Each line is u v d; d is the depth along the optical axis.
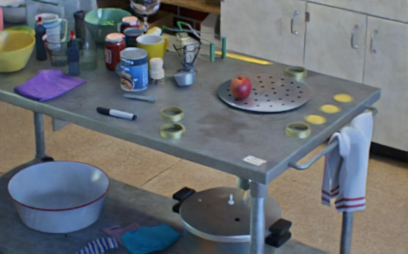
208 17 5.741
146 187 4.829
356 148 3.284
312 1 4.922
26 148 5.167
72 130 5.344
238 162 3.087
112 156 5.096
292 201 4.719
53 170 4.225
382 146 5.083
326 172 3.288
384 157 5.092
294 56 5.086
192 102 3.453
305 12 4.957
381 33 4.777
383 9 4.728
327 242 4.417
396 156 5.058
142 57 3.494
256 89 3.518
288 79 3.593
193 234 3.654
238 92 3.417
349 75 4.951
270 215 3.670
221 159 3.107
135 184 4.854
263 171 3.039
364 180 3.322
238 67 3.712
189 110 3.399
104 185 4.126
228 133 3.254
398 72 4.799
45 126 5.384
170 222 4.058
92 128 3.357
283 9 5.027
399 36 4.731
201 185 4.847
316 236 4.459
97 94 3.507
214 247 3.616
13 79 3.617
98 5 6.121
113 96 3.493
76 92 3.521
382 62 4.827
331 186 3.399
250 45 5.208
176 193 3.802
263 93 3.490
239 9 5.169
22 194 4.152
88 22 3.874
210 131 3.266
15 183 4.115
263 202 3.145
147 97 3.466
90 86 3.565
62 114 3.411
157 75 3.561
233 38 5.251
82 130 5.344
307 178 4.907
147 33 3.929
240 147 3.171
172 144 3.193
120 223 4.050
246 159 3.103
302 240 4.431
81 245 3.910
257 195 3.124
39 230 3.977
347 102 3.454
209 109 3.406
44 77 3.560
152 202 4.192
